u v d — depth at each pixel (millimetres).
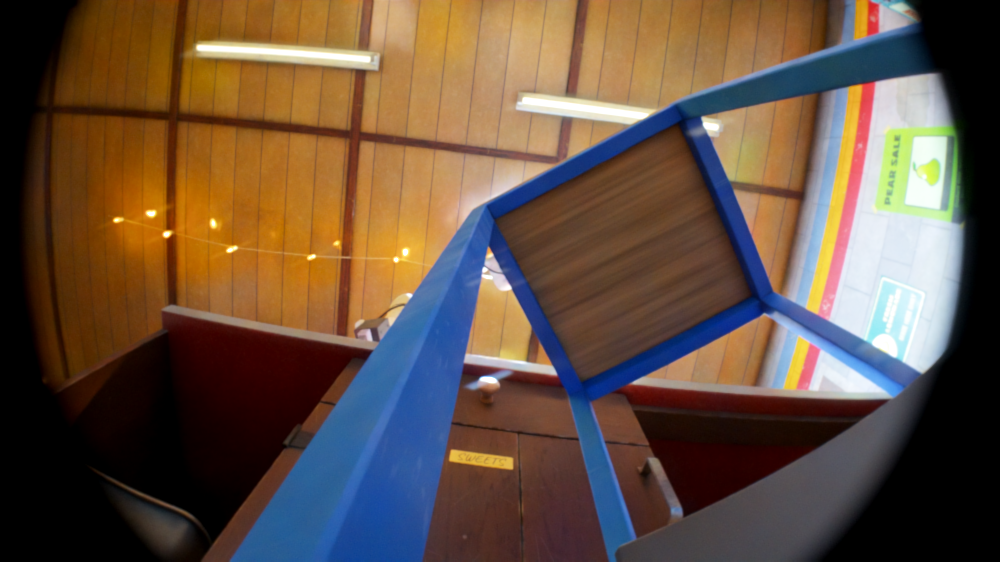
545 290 551
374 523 66
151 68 2540
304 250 2679
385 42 2466
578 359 563
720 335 527
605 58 2429
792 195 2481
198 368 784
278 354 770
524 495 484
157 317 2806
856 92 2071
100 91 2576
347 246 2640
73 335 2882
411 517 76
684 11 2367
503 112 2500
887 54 188
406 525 74
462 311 183
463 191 2580
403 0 2425
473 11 2420
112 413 626
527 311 532
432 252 2646
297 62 2439
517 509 460
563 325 557
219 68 2525
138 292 2785
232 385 785
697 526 76
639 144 518
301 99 2535
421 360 118
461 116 2513
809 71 256
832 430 732
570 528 439
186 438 813
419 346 123
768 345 2633
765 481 76
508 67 2460
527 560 393
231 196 2646
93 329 2858
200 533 408
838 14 2216
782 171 2479
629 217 532
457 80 2483
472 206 2592
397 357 121
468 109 2505
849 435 74
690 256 536
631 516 462
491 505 462
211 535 816
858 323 1907
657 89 2443
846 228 2084
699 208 527
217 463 818
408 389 103
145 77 2550
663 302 547
